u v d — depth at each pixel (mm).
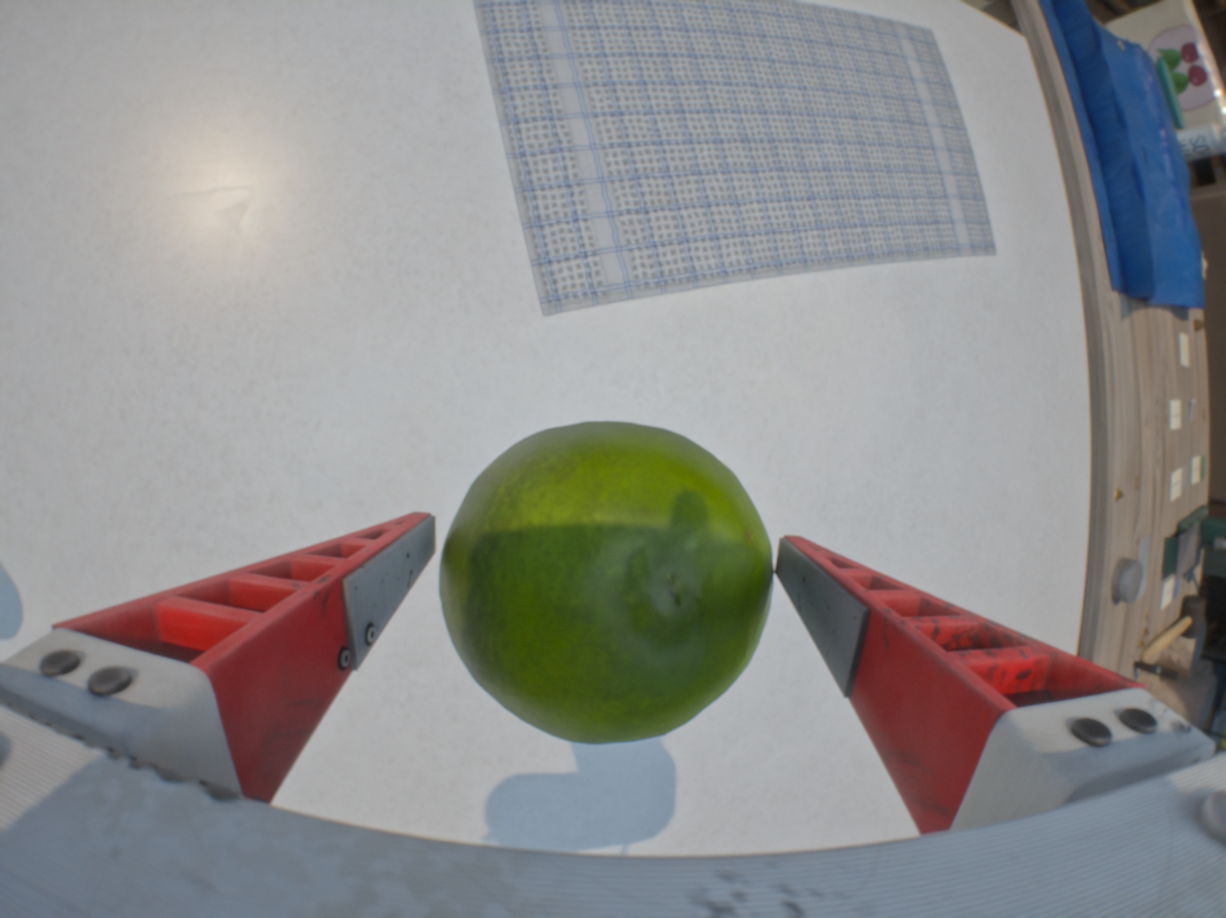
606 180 480
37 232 313
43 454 333
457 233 444
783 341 555
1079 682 54
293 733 59
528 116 452
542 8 446
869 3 583
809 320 564
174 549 380
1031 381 710
